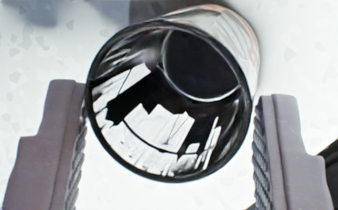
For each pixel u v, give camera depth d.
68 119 0.260
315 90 0.311
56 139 0.250
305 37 0.307
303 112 0.314
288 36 0.308
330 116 0.313
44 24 0.328
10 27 0.332
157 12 0.317
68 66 0.331
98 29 0.324
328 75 0.309
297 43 0.308
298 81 0.312
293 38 0.308
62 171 0.240
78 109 0.265
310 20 0.305
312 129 0.315
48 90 0.273
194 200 0.334
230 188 0.329
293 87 0.313
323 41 0.306
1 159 0.348
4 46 0.335
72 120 0.260
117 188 0.340
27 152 0.245
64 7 0.325
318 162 0.250
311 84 0.311
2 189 0.352
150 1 0.316
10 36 0.333
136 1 0.318
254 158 0.281
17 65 0.336
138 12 0.319
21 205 0.227
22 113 0.341
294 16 0.306
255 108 0.286
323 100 0.312
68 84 0.274
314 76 0.310
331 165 1.020
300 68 0.310
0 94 0.341
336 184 0.953
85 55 0.328
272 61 0.312
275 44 0.310
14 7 0.329
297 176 0.244
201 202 0.333
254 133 0.282
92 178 0.341
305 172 0.246
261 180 0.258
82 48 0.327
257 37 0.311
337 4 0.301
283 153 0.252
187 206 0.335
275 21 0.308
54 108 0.264
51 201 0.230
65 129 0.256
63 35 0.328
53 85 0.274
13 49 0.334
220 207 0.332
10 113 0.342
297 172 0.245
